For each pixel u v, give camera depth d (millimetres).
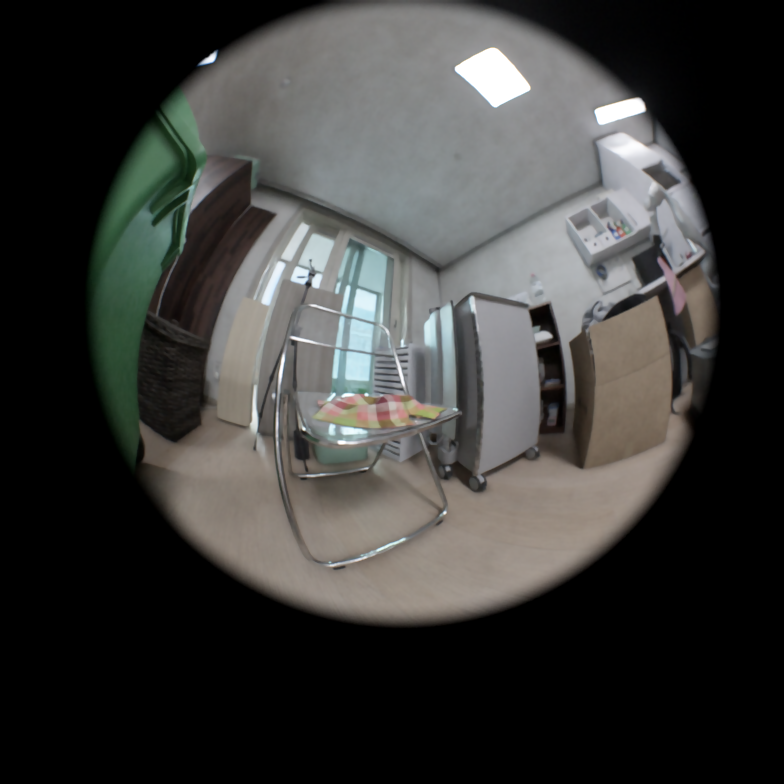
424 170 1173
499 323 618
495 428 427
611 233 427
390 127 751
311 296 1006
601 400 189
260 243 1033
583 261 853
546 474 207
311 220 1608
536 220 1358
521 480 253
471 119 582
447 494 307
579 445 223
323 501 216
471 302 634
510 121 462
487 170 1047
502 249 1771
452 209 1593
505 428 431
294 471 329
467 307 671
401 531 133
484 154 891
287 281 927
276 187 1094
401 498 303
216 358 587
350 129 730
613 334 219
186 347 218
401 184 1339
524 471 302
